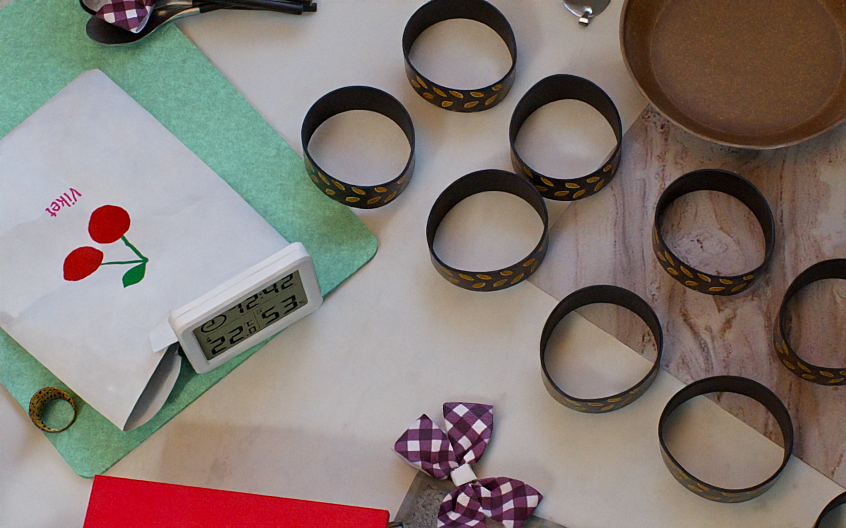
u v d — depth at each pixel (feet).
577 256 3.129
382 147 3.241
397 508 2.969
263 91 3.300
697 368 3.035
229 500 2.791
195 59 3.320
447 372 3.061
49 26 3.365
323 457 3.011
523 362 3.061
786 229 3.130
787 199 3.153
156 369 3.051
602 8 3.327
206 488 2.802
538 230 3.159
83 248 3.170
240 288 2.874
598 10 3.326
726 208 3.152
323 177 3.128
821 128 3.136
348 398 3.051
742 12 3.294
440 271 3.104
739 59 3.254
